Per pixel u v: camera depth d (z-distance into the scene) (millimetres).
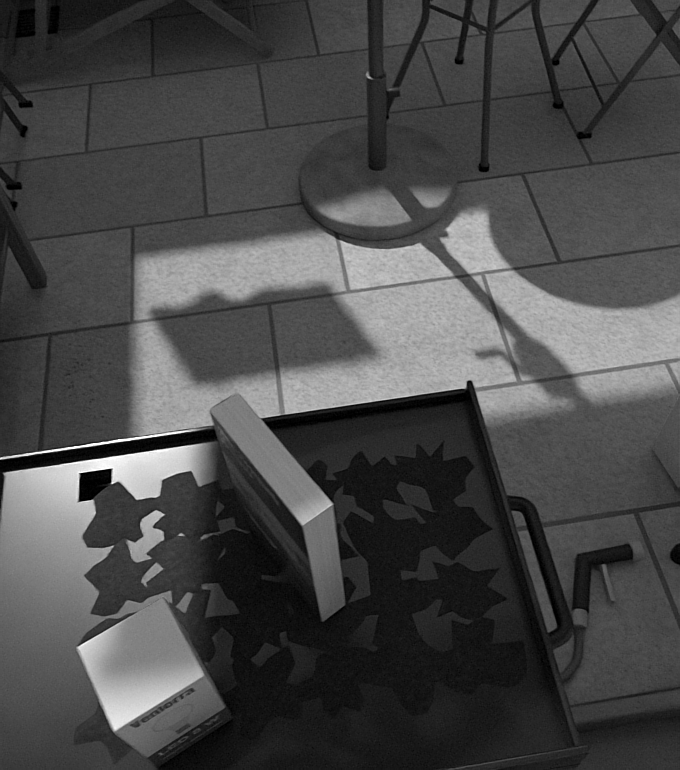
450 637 627
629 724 1403
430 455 723
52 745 594
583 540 1638
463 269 2092
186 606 651
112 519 699
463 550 668
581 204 2214
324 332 1990
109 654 515
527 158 2336
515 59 2626
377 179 2201
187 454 736
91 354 1984
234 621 641
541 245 2130
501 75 2578
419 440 733
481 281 2065
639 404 1824
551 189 2255
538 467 1742
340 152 2291
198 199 2299
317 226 2212
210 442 742
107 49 2772
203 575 665
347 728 591
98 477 776
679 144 2342
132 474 726
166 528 692
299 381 1906
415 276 2086
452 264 2105
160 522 696
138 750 533
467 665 613
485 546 670
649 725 1400
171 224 2243
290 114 2510
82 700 612
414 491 703
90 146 2464
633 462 1738
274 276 2109
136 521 697
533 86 2536
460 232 2172
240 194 2303
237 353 1964
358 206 2163
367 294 2057
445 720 591
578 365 1895
